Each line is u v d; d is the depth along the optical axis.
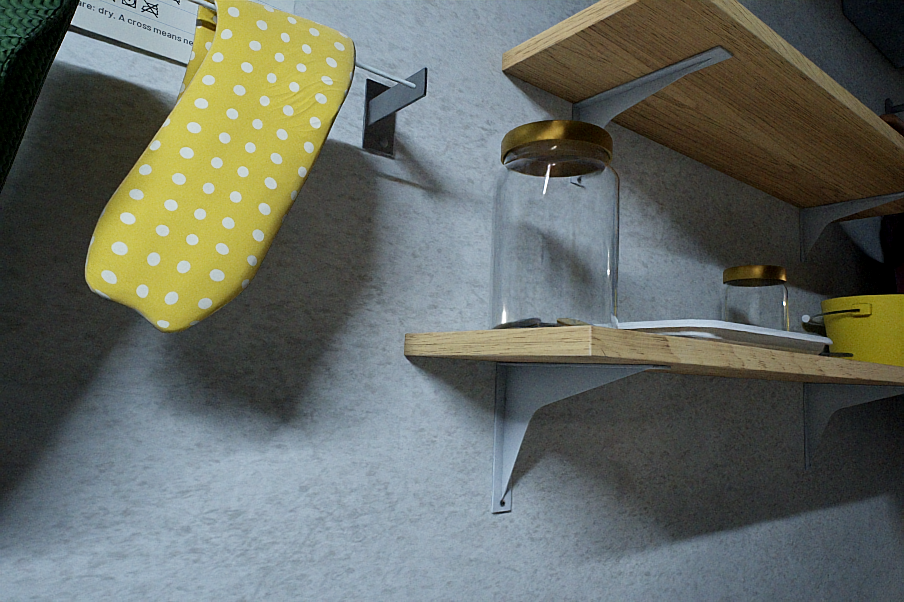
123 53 0.408
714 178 0.880
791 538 0.956
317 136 0.378
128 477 0.394
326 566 0.474
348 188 0.508
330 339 0.489
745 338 0.538
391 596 0.508
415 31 0.561
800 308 1.029
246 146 0.358
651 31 0.543
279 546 0.453
